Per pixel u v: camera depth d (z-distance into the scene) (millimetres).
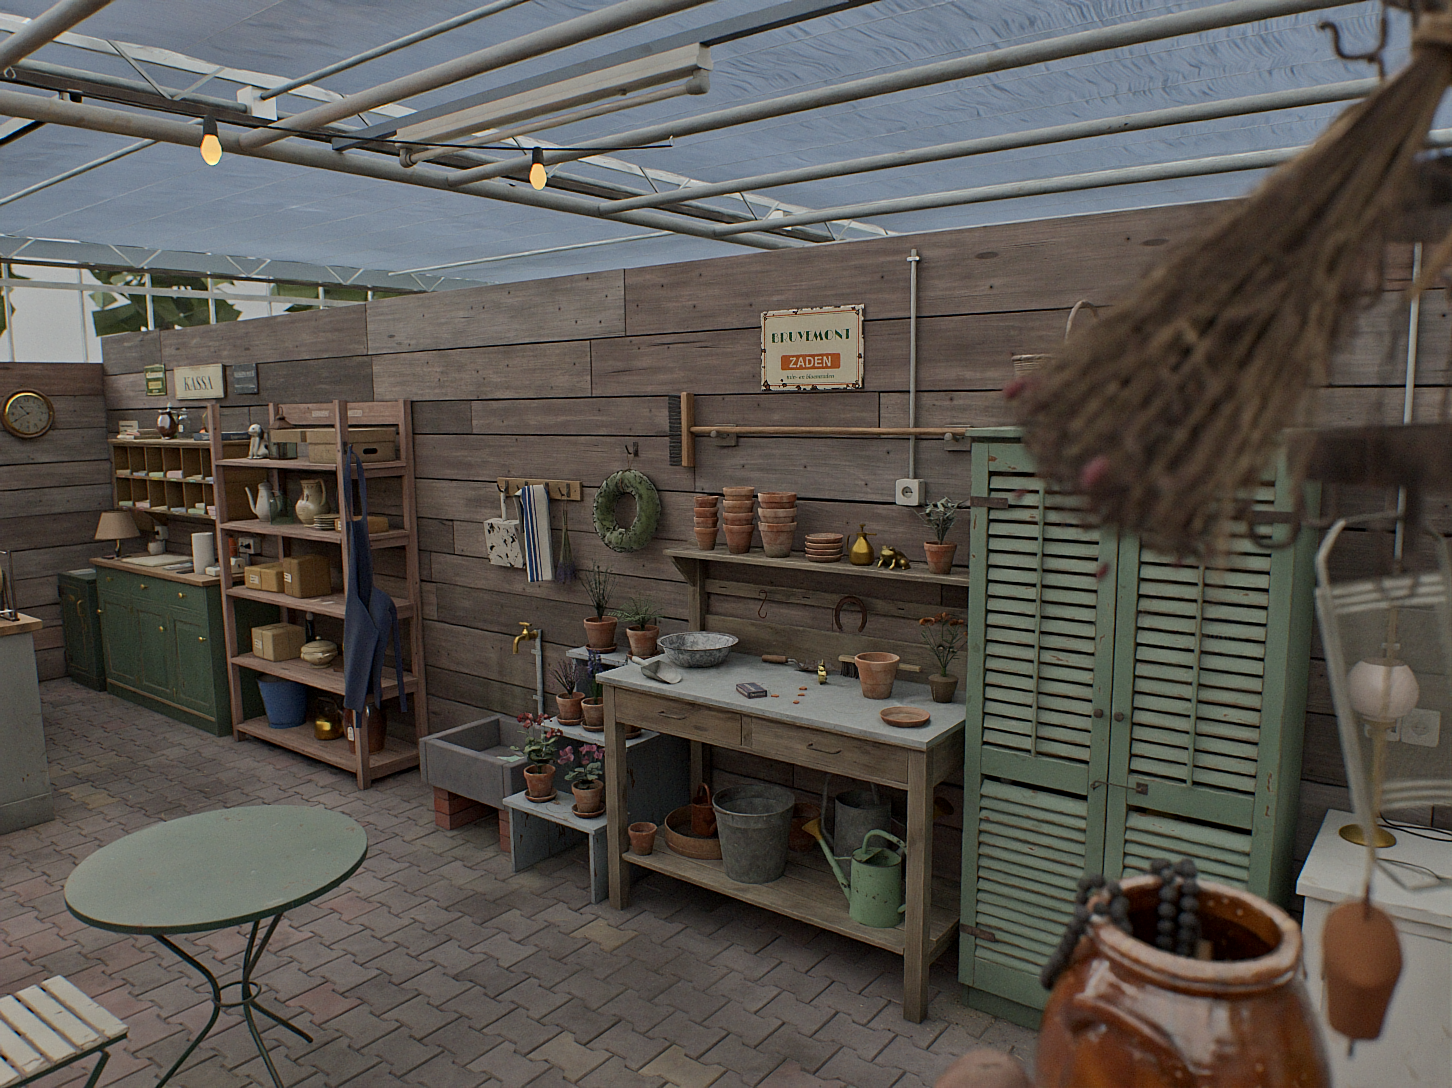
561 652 4570
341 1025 3047
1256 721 2499
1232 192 5492
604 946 3501
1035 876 2895
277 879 2423
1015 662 2874
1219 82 3574
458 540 4920
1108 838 2752
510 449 4620
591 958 3425
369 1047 2940
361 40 3089
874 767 3017
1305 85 3585
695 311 3900
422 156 3240
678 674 3549
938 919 3208
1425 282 661
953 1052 2890
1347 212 718
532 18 2922
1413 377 2525
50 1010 2279
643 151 4562
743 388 3805
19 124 3156
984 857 2998
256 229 6266
